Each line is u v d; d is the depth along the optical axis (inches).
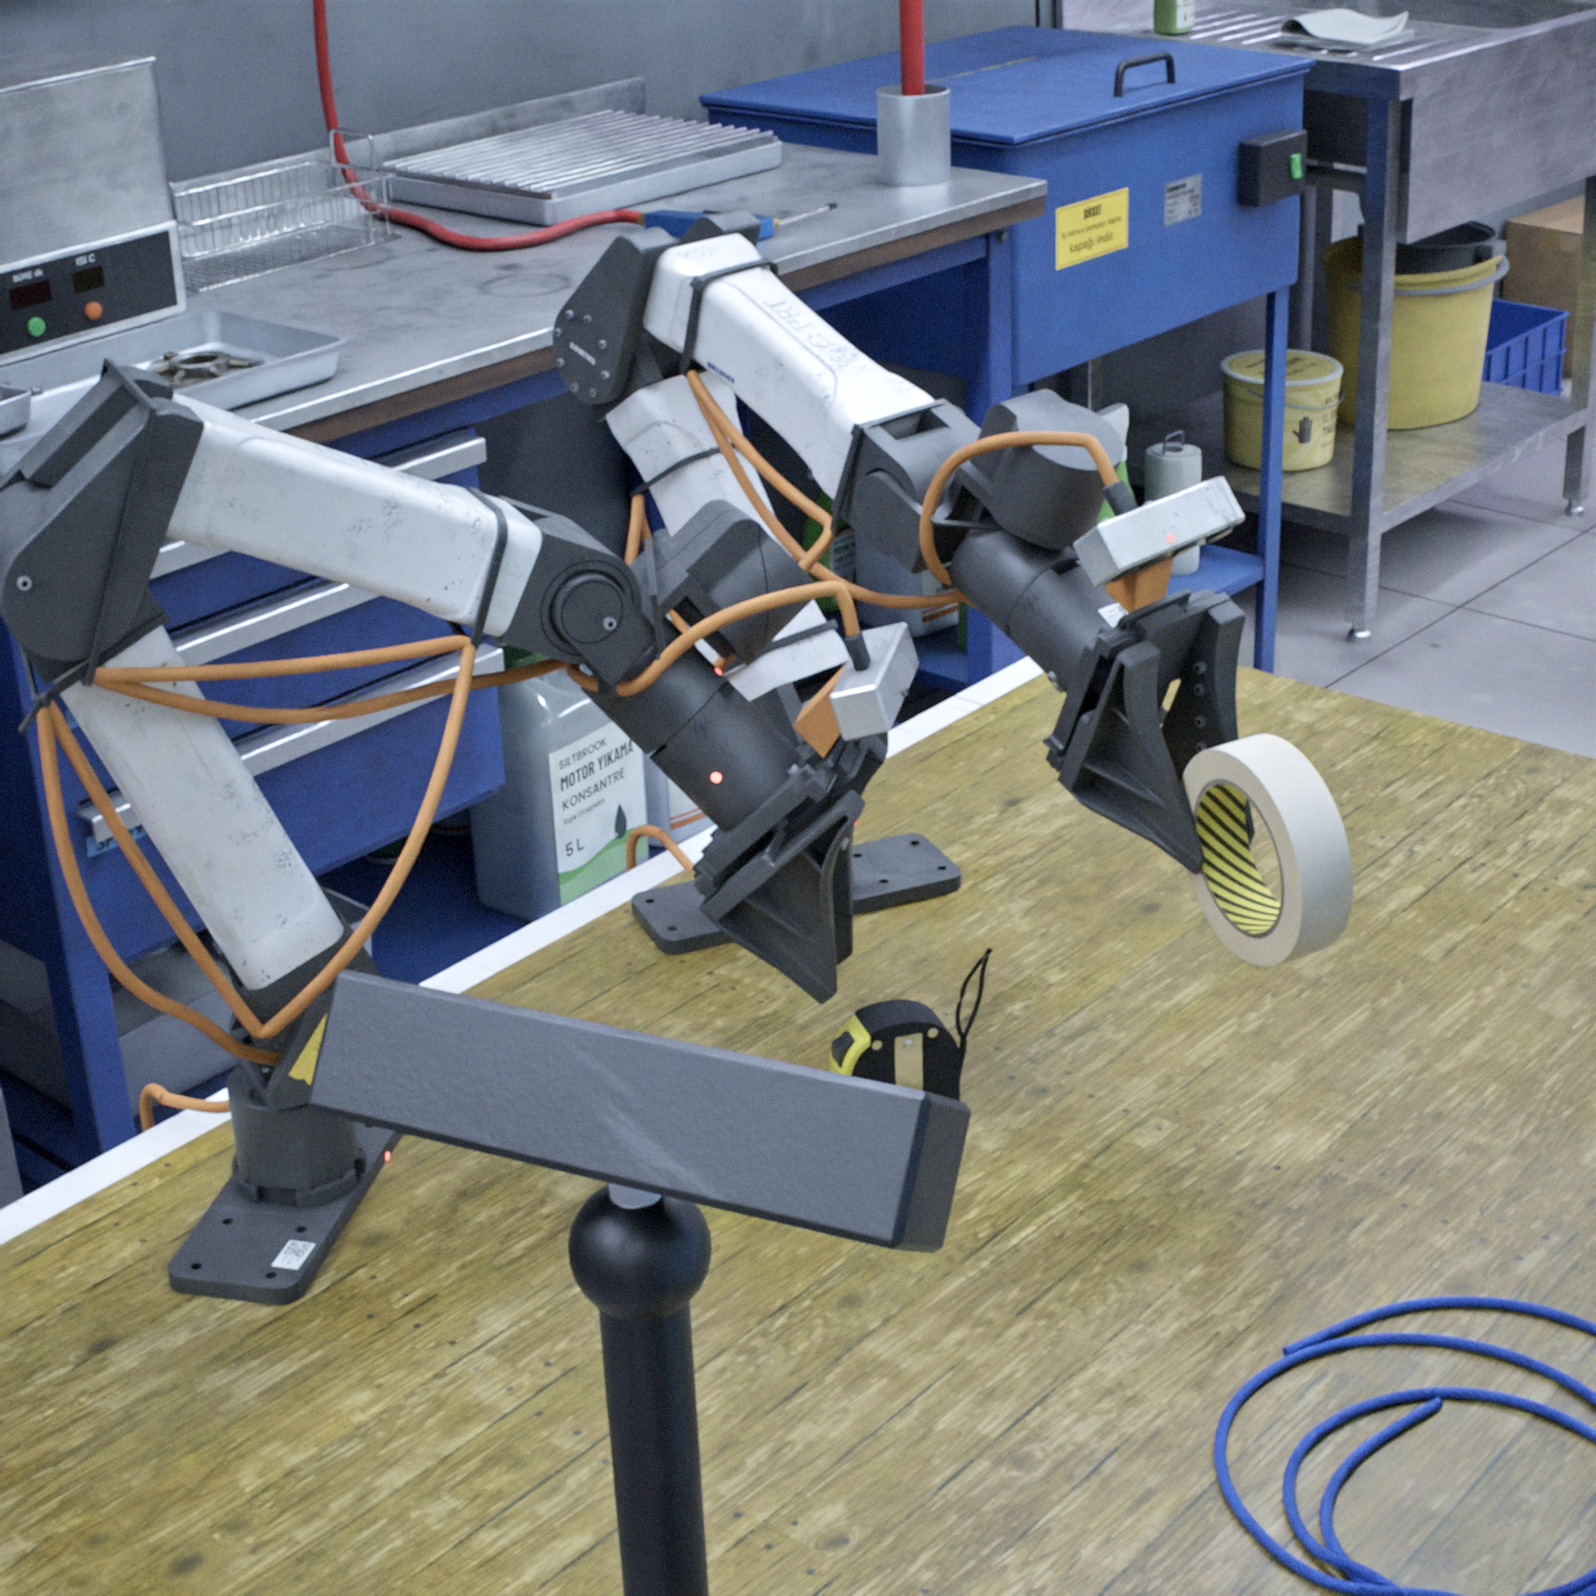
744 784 51.87
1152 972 60.42
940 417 56.02
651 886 65.56
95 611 45.14
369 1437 46.22
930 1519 43.74
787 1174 18.19
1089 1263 50.23
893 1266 50.41
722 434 59.27
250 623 89.09
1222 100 131.18
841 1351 48.05
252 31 112.61
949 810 68.59
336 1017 19.75
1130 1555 42.70
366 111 118.57
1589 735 143.46
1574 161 159.79
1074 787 53.04
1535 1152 52.96
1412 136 143.62
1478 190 151.12
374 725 96.05
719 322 58.10
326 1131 51.91
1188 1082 56.03
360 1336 48.94
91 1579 42.93
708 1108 18.50
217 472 45.69
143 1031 99.01
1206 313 135.24
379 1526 44.04
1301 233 182.39
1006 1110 55.32
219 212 108.99
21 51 97.54
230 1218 51.93
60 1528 44.13
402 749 97.43
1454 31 152.70
